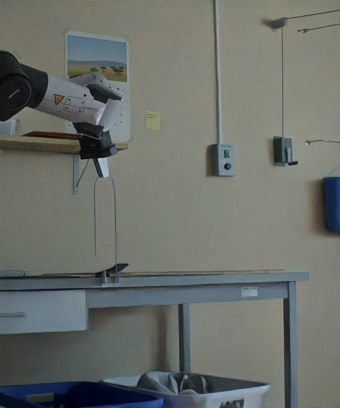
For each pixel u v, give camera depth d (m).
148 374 2.946
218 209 3.690
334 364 4.021
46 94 1.917
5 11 3.182
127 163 3.446
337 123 4.154
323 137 4.090
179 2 3.659
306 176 4.004
